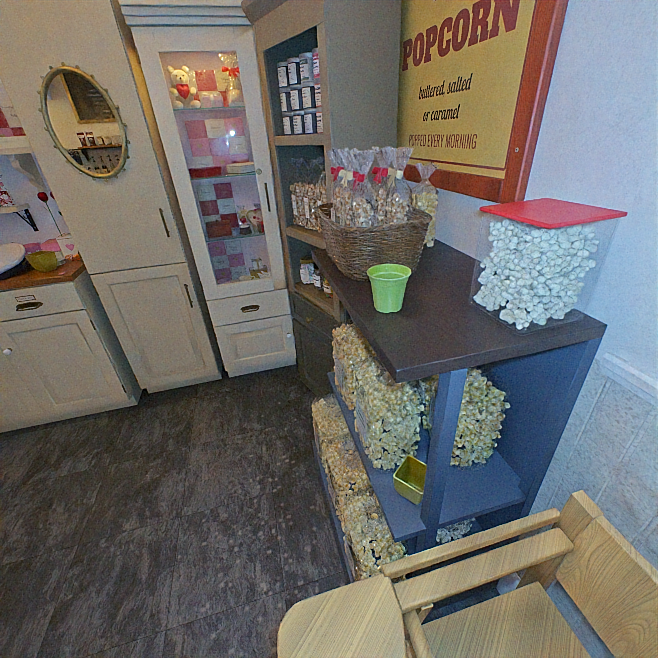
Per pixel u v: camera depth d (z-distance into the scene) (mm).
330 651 499
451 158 1008
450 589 572
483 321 683
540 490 912
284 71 1305
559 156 687
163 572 1298
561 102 662
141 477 1671
